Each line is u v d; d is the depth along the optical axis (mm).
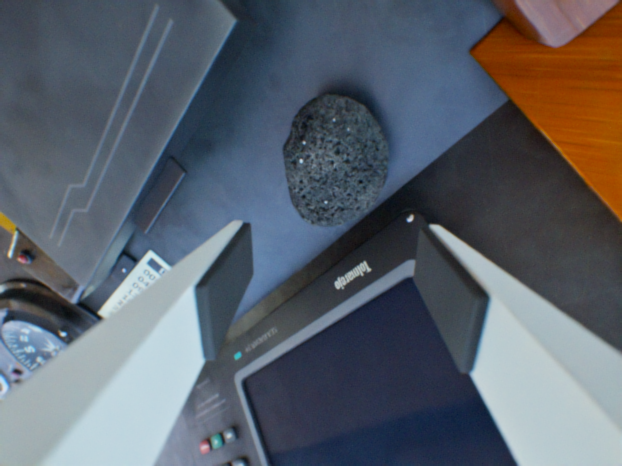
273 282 315
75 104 184
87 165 201
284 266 302
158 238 324
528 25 159
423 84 200
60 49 171
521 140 188
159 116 169
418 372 209
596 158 149
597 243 167
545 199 181
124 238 239
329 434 254
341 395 247
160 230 318
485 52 177
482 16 177
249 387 317
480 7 175
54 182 218
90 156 197
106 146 189
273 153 248
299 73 214
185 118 168
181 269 54
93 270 247
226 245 65
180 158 271
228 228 74
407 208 233
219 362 345
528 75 165
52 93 186
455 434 194
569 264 174
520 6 155
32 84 188
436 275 65
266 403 301
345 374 245
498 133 196
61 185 217
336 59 205
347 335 244
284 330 283
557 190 178
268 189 265
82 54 168
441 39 186
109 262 256
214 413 350
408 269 211
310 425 267
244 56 218
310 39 203
